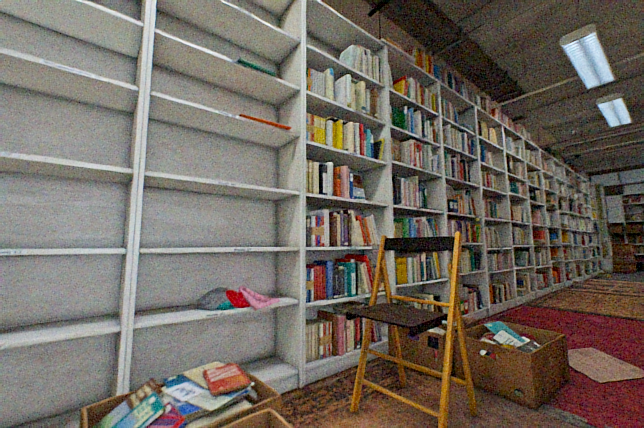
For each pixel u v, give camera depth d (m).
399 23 2.697
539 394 1.322
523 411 1.286
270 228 1.778
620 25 3.319
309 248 1.630
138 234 1.114
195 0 1.432
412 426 1.184
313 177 1.733
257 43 1.739
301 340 1.528
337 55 2.304
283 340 1.654
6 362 1.049
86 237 1.223
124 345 1.054
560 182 5.678
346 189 1.851
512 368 1.372
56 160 0.992
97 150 1.275
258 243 1.718
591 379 1.585
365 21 2.967
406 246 1.428
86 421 0.825
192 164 1.524
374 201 2.232
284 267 1.702
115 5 1.372
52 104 1.196
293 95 1.758
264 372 1.480
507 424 1.193
